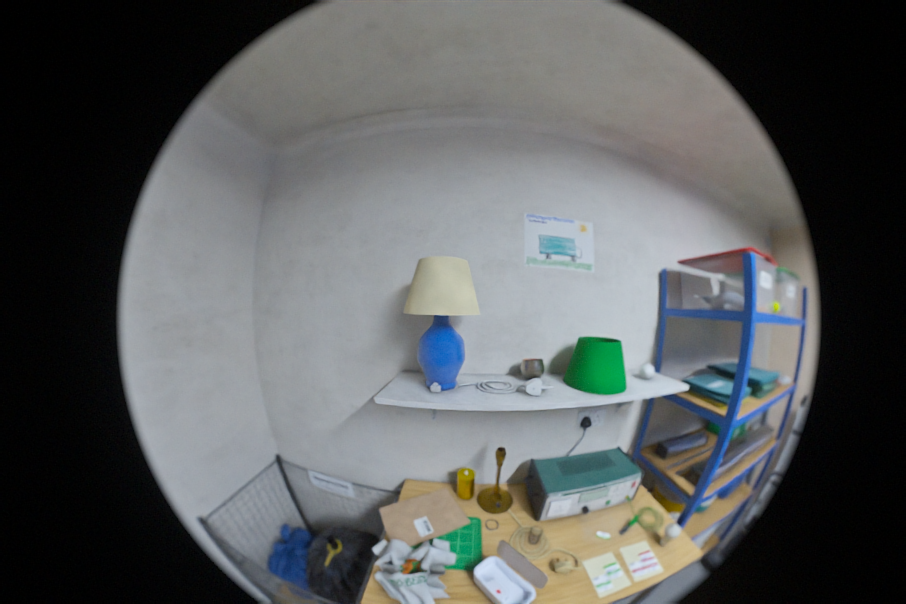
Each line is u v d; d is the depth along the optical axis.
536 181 0.725
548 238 0.740
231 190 0.528
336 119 0.615
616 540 0.409
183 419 0.347
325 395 0.792
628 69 0.320
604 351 0.564
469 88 0.542
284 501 0.735
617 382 0.541
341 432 0.803
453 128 0.711
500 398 0.556
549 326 0.762
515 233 0.741
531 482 0.697
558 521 0.552
